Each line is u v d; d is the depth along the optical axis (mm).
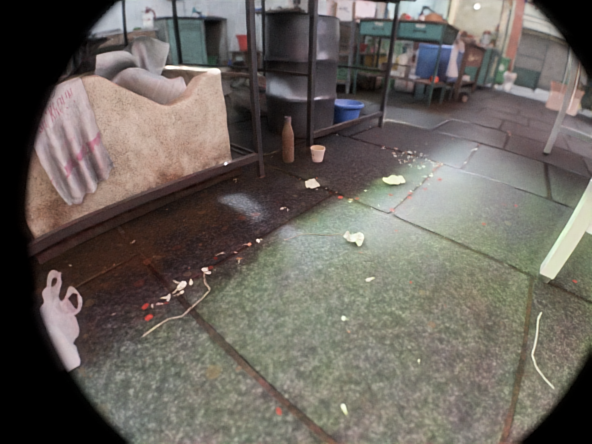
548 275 627
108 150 657
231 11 3487
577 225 540
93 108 585
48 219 581
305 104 1375
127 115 665
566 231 566
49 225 586
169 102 773
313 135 1242
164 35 3042
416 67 2991
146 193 709
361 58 3863
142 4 2970
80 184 593
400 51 3442
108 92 604
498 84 7632
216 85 847
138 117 690
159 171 804
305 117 1415
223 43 3716
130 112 669
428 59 2864
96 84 569
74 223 575
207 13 3767
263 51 2127
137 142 715
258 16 3061
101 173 619
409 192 1013
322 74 1325
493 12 7078
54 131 505
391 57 1548
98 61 697
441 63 2800
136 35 2715
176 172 852
